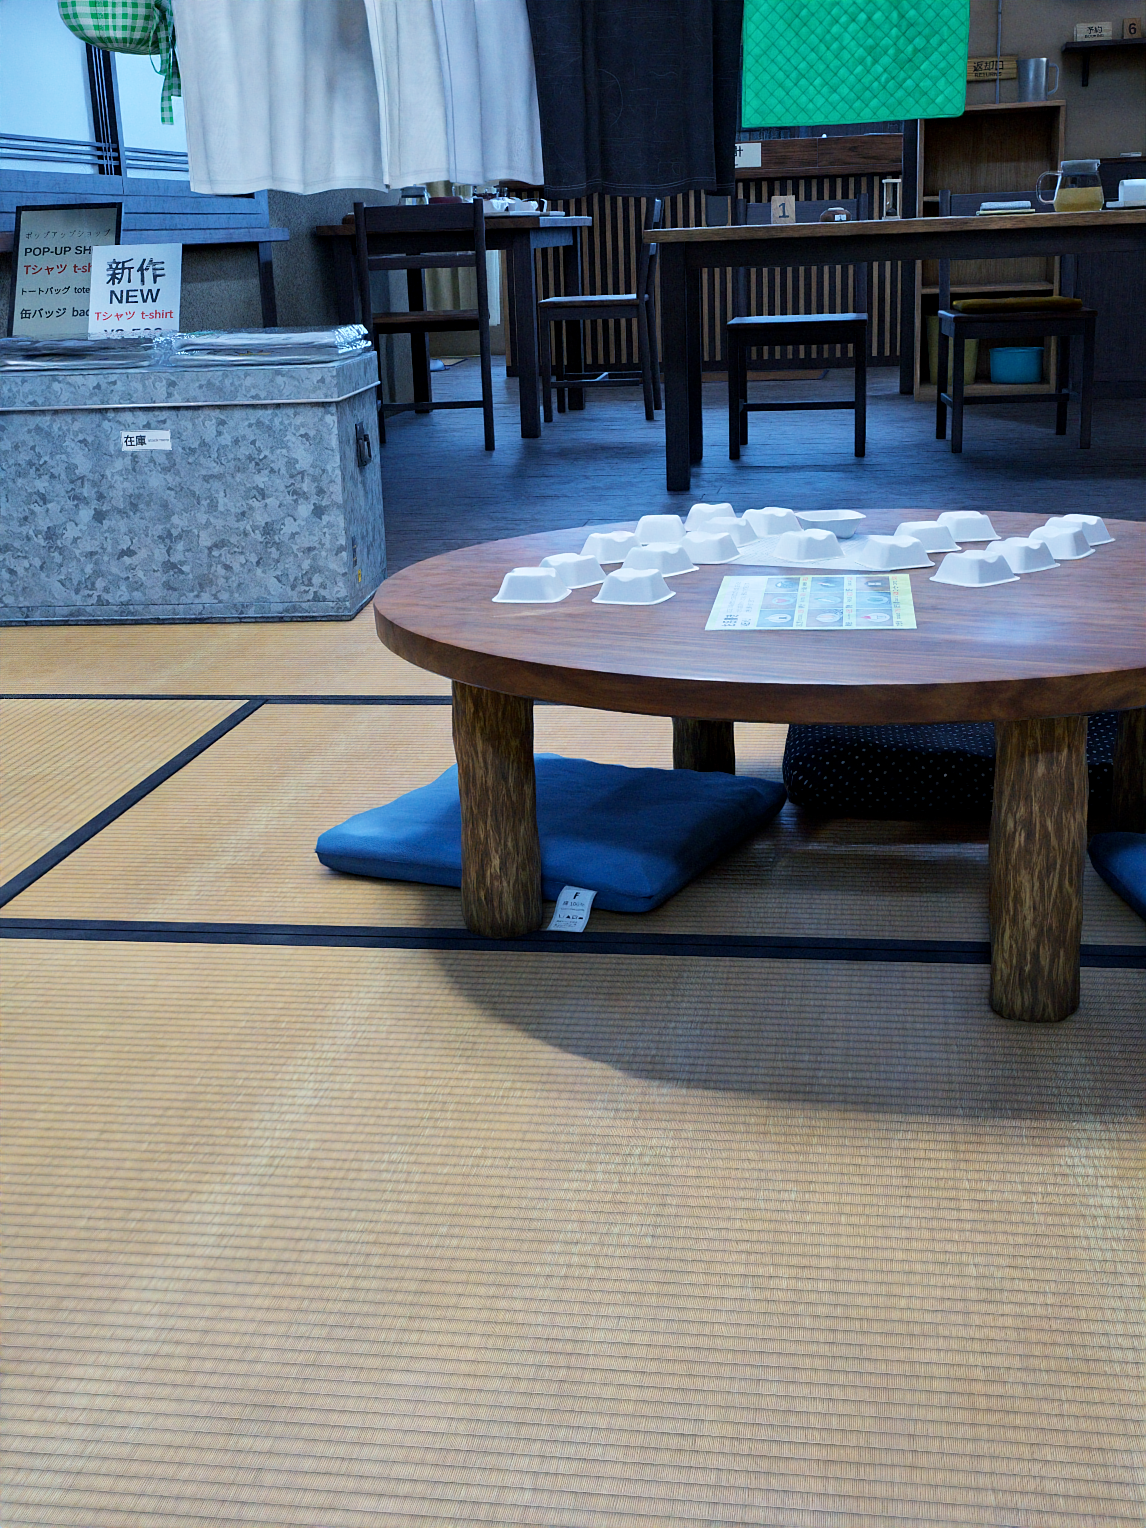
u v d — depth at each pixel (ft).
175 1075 5.116
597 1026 5.322
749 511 7.017
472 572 6.455
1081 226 15.080
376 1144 4.682
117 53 15.811
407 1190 4.451
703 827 6.575
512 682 5.179
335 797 7.600
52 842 7.166
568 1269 4.087
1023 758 5.037
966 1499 3.315
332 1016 5.462
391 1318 3.930
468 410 23.953
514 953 5.884
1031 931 5.148
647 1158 4.559
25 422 10.940
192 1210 4.400
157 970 5.861
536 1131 4.717
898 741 7.043
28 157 13.839
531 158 11.165
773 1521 3.277
